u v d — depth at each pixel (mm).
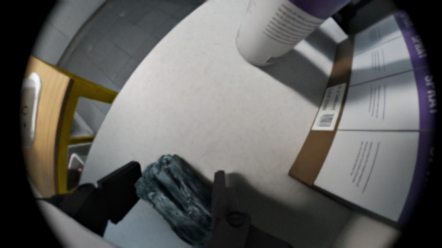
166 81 100
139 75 96
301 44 129
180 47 103
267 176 114
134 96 94
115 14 898
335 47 145
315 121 121
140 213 90
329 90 123
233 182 108
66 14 408
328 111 110
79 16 572
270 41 77
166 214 61
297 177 102
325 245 133
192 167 102
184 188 71
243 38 93
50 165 120
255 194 111
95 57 861
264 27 68
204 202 75
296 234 120
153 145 96
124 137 91
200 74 106
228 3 114
